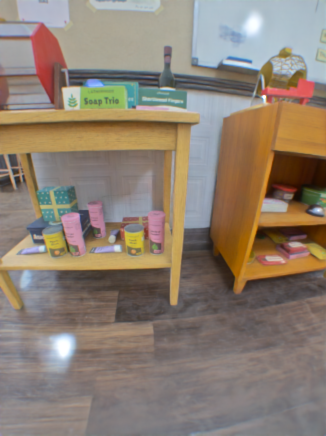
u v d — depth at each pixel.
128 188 0.951
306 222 0.667
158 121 0.429
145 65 0.712
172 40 0.681
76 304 0.720
